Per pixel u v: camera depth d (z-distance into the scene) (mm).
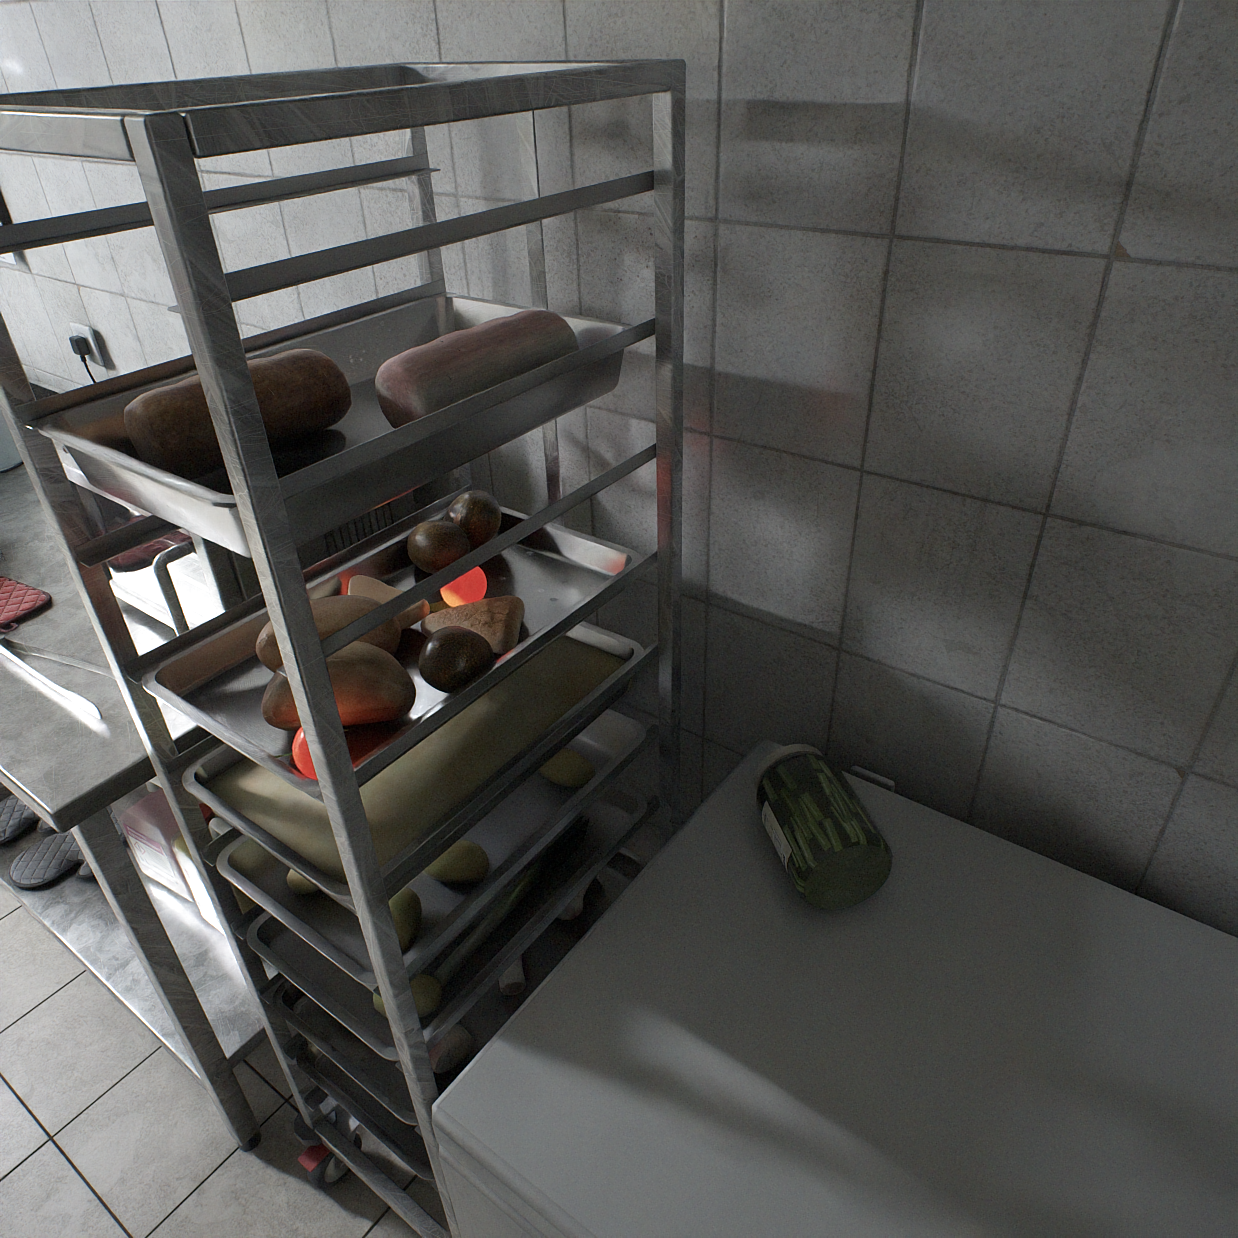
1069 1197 758
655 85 832
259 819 1031
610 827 1416
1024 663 1022
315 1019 1319
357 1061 1264
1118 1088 832
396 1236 1516
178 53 1405
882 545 1061
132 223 850
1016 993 915
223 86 882
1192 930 969
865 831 961
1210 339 775
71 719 1258
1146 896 1067
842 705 1211
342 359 1057
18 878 1902
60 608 1505
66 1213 1564
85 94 791
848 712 1210
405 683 925
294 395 877
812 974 941
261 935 1238
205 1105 1712
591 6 968
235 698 1011
